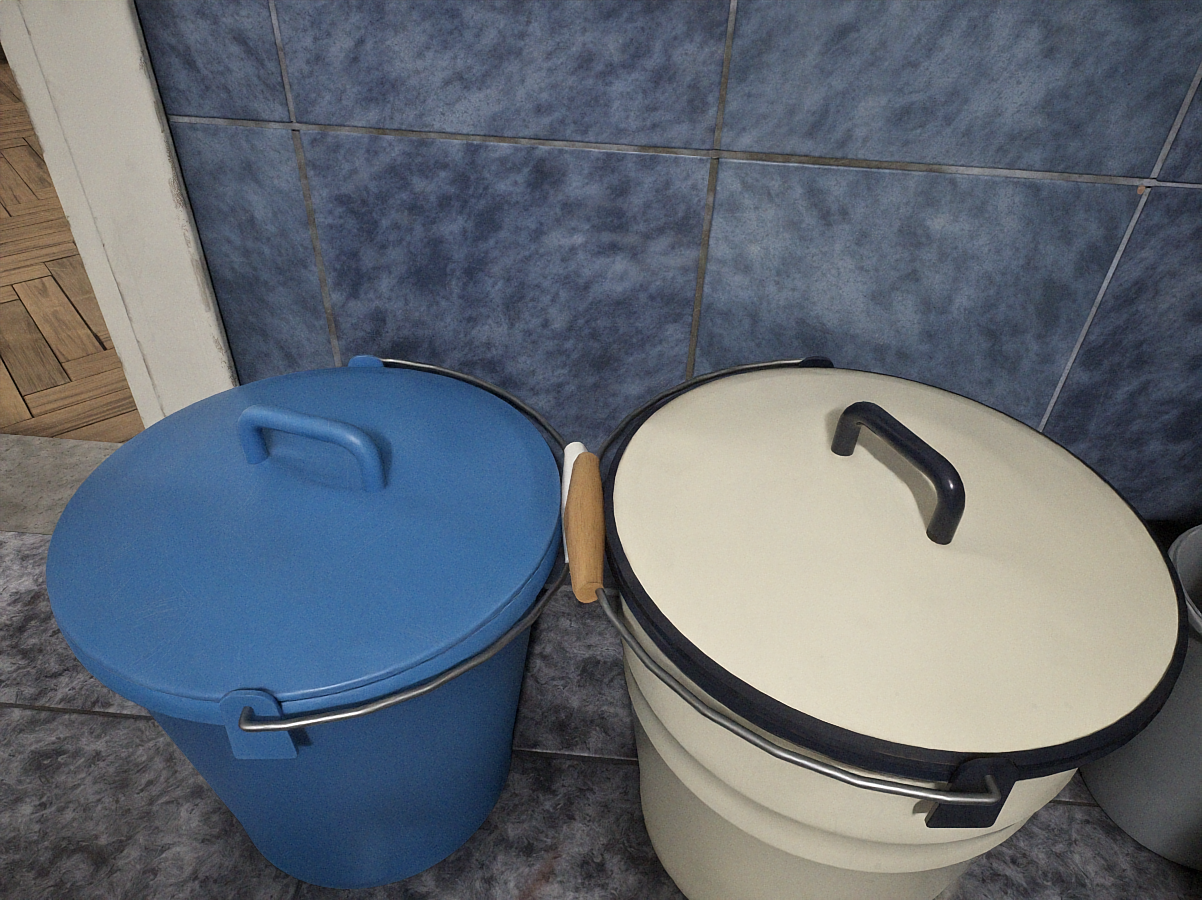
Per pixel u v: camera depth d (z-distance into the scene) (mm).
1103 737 321
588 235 526
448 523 413
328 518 407
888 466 423
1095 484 441
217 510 410
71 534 410
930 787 329
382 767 420
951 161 481
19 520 766
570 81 470
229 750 392
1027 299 529
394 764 423
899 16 438
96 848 533
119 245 542
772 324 554
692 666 347
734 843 426
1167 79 447
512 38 459
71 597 379
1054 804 584
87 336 1025
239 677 347
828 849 389
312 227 538
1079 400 571
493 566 399
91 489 437
